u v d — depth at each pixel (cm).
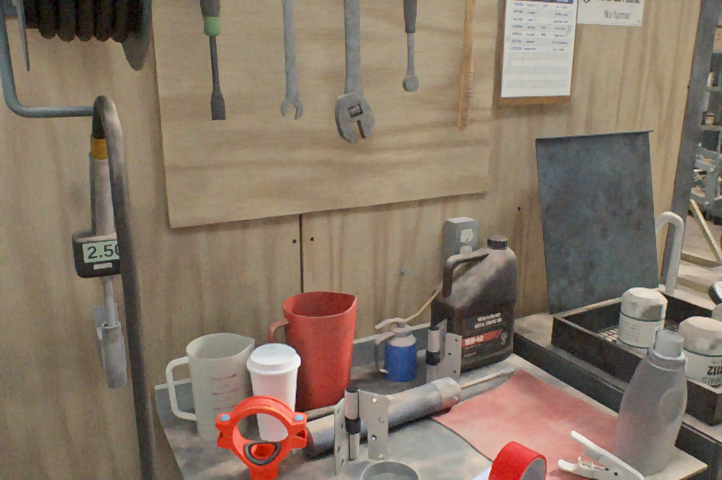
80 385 112.3
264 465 98.2
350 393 102.3
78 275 98.5
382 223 135.5
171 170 109.3
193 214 113.2
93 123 84.1
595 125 159.9
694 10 167.4
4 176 98.3
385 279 139.6
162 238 112.9
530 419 118.2
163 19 102.6
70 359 110.3
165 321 117.1
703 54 173.8
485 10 133.1
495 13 134.5
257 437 112.4
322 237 129.0
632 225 155.6
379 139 128.3
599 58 154.8
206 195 113.5
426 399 116.6
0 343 104.1
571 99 153.6
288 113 117.2
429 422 117.3
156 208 111.1
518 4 135.9
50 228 103.4
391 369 131.9
